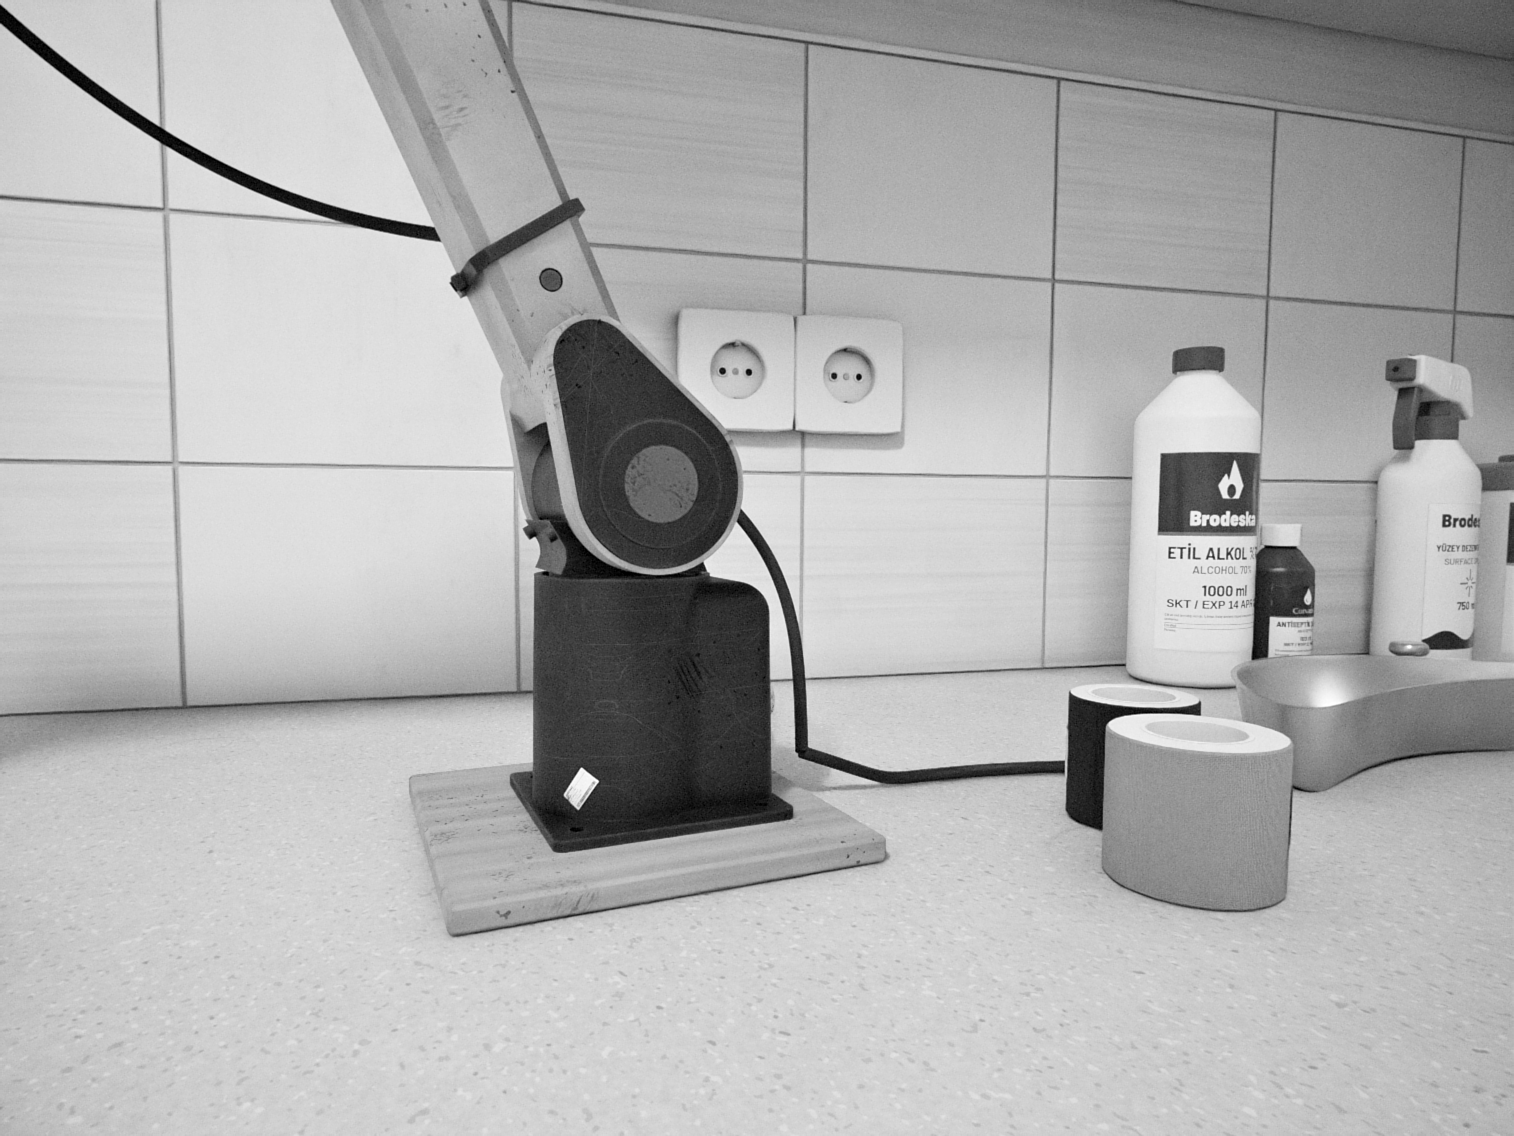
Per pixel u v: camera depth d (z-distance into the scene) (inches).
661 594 13.15
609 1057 8.42
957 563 28.09
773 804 13.92
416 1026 8.90
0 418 21.44
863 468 27.09
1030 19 27.78
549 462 13.74
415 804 14.70
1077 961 10.25
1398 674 21.70
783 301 26.12
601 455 12.20
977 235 27.54
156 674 22.63
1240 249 29.97
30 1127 7.43
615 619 12.98
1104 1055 8.48
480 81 12.01
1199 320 29.76
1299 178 30.40
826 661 27.19
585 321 12.00
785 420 25.90
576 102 24.30
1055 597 29.04
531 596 24.86
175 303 22.22
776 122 25.72
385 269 23.38
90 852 13.34
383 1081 8.05
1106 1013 9.19
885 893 12.05
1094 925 11.15
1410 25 30.14
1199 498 25.60
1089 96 28.19
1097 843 13.90
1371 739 17.59
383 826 14.49
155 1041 8.63
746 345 25.72
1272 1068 8.30
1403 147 31.42
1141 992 9.60
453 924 10.69
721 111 25.30
